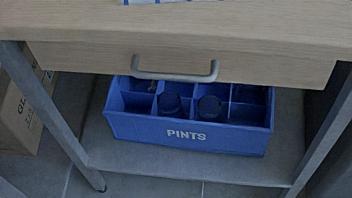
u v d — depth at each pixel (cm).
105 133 116.4
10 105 103.6
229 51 57.5
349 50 49.1
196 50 58.4
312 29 50.2
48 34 55.4
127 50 60.7
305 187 128.8
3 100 100.3
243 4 53.2
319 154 83.0
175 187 133.0
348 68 87.3
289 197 112.0
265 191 129.5
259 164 107.7
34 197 114.4
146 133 106.6
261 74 61.3
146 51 60.3
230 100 106.9
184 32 51.5
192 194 131.2
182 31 51.5
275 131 112.5
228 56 58.5
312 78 60.1
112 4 55.1
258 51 52.5
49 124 88.2
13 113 105.6
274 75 61.0
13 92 105.1
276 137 111.5
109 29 52.9
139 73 59.4
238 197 129.3
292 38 49.6
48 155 121.6
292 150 108.9
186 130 100.8
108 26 52.9
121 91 111.4
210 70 59.1
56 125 88.4
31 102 79.7
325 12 51.6
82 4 55.7
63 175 117.7
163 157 111.1
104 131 116.8
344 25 50.2
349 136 83.4
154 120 98.2
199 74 63.8
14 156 122.2
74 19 54.2
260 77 62.1
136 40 54.2
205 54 58.9
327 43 49.0
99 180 124.7
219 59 59.5
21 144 113.5
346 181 97.4
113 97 106.0
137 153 112.3
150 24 52.5
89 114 120.2
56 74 135.9
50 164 119.9
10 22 55.3
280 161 107.6
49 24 54.2
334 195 109.8
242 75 62.3
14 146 115.7
